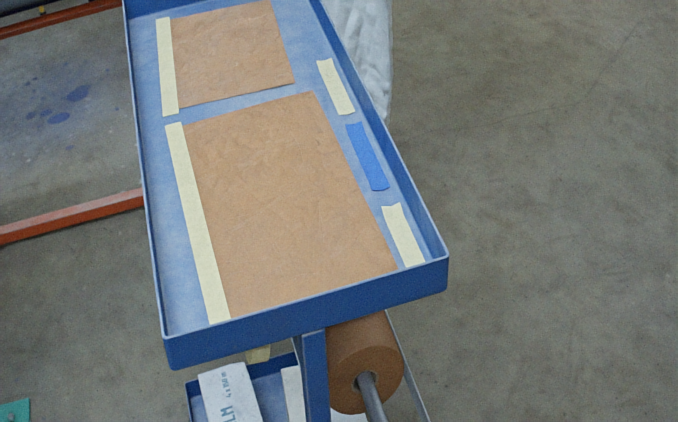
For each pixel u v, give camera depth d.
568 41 3.010
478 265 2.226
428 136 2.637
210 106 1.138
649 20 3.110
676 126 2.617
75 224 2.433
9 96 2.969
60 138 2.751
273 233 0.949
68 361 2.059
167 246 0.945
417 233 0.938
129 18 1.329
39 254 2.348
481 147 2.584
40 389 1.996
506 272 2.201
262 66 1.198
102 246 2.359
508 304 2.121
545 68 2.886
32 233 2.372
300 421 1.613
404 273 0.843
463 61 2.938
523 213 2.360
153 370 2.030
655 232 2.271
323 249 0.926
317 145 1.058
